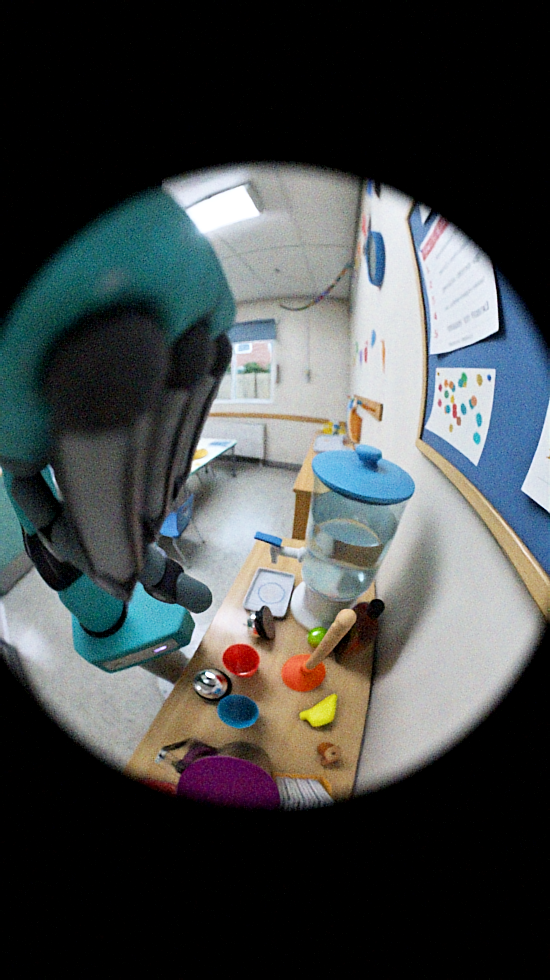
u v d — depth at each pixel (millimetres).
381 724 131
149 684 590
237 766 61
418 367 349
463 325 116
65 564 169
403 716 105
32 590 695
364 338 1096
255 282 1570
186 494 1910
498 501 107
